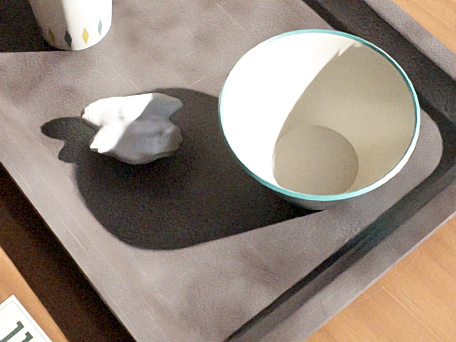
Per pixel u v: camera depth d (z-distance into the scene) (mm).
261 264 631
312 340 604
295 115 679
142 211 655
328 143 674
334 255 633
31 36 744
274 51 659
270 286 622
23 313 617
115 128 670
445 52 703
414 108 623
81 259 613
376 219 648
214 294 619
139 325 587
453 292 620
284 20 748
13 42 741
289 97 673
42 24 721
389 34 720
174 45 736
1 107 697
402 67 714
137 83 716
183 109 702
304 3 758
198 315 611
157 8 758
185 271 629
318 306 592
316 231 644
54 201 637
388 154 629
